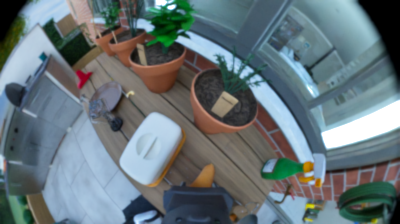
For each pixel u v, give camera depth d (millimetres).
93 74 289
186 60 402
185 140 293
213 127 192
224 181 284
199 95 202
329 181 170
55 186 555
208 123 189
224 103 159
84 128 899
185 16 107
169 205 116
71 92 600
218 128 188
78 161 793
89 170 814
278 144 371
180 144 271
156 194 247
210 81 216
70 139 812
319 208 892
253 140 331
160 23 133
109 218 730
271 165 272
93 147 886
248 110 216
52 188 514
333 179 147
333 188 147
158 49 223
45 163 453
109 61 318
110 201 794
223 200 130
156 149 219
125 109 283
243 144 320
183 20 122
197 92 203
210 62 336
